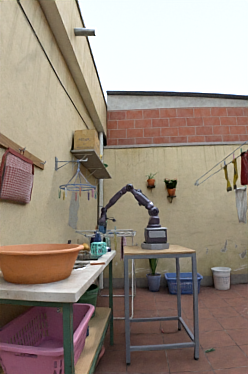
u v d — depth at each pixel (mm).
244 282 3448
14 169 1134
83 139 2357
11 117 1209
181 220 3675
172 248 1828
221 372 1304
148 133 4150
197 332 1515
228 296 2876
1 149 1114
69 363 703
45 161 1549
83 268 1121
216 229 3620
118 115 4244
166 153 3888
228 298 2795
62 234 1999
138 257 1599
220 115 4142
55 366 971
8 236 1154
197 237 3614
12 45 1184
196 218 3668
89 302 1590
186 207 3708
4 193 1088
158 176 3824
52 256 824
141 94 4298
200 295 3005
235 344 1647
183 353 1588
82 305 1295
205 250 3572
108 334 1951
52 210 1786
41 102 1614
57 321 1269
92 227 3276
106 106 4250
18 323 1042
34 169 1491
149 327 2084
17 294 724
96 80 3275
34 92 1495
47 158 1716
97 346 1198
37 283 815
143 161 3884
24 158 1287
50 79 1784
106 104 4179
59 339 1235
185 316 2313
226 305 2551
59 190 1960
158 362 1486
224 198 3702
